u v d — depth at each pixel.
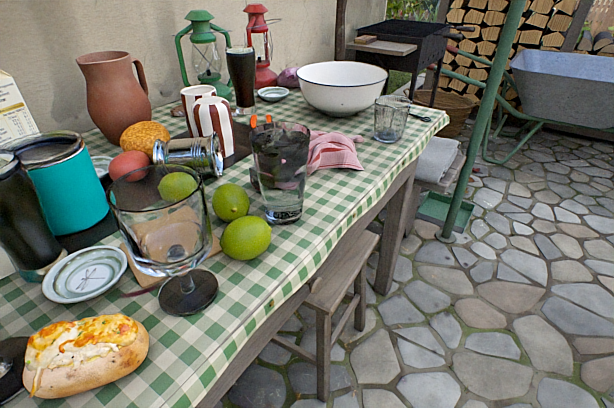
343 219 0.575
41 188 0.474
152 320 0.408
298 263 0.488
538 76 1.849
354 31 1.847
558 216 1.794
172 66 1.030
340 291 0.821
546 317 1.293
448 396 1.057
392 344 1.203
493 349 1.184
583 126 1.972
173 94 1.065
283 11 1.346
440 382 1.092
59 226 0.513
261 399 1.049
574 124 1.988
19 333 0.394
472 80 2.069
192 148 0.617
